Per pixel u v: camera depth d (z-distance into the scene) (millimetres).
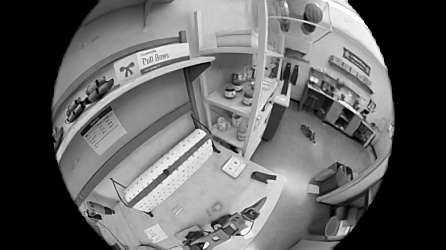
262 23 230
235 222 180
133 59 158
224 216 344
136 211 257
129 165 379
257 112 542
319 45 1403
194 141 515
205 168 584
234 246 185
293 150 1557
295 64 2320
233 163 604
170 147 646
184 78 546
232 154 665
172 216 312
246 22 739
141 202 241
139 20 168
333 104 1610
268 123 1529
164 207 347
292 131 1945
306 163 1283
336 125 1748
